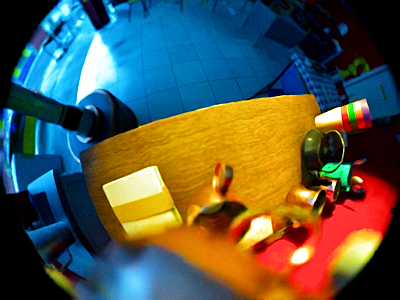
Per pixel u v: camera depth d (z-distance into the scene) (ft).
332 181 0.593
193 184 0.687
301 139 0.849
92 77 3.079
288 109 0.847
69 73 2.751
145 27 3.595
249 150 0.755
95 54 3.103
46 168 1.551
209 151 0.716
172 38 3.729
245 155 0.748
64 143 2.681
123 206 0.502
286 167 0.797
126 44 3.402
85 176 0.566
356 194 0.427
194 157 0.700
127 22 3.460
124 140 0.643
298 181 0.814
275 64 4.428
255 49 4.324
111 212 0.581
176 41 3.740
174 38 3.742
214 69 3.842
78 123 1.273
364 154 0.698
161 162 0.670
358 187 0.323
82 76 2.965
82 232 0.606
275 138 0.796
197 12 4.146
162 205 0.538
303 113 0.884
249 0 5.523
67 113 0.969
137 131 0.660
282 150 0.800
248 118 0.772
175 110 3.526
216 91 3.772
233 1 5.045
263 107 0.801
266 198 0.752
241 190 0.727
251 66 4.129
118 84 3.282
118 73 3.297
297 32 2.380
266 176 0.762
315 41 3.605
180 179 0.678
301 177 0.823
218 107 0.744
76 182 0.912
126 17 3.464
